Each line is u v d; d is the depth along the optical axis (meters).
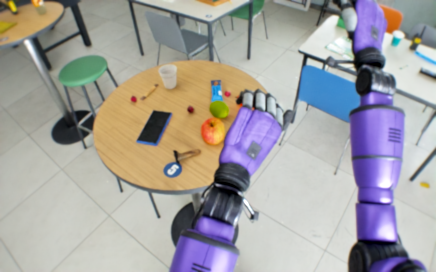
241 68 2.956
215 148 0.872
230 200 0.607
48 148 2.263
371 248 0.559
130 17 3.962
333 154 2.164
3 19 1.694
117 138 0.908
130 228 1.784
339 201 1.885
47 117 2.529
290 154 2.175
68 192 1.968
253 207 1.882
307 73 1.647
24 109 2.625
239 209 0.597
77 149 2.249
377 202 0.601
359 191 0.647
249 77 1.113
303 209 1.856
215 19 2.182
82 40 3.551
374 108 0.617
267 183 2.005
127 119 0.968
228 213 0.595
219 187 0.648
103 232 1.762
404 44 1.923
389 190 0.605
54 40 3.613
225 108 0.917
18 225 1.781
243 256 1.655
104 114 0.989
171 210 1.874
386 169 0.597
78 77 1.657
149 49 3.284
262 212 1.853
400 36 1.816
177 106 1.005
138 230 1.775
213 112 0.926
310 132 2.326
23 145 2.292
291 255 1.648
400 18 2.187
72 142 2.289
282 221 1.804
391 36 2.003
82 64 1.754
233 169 0.640
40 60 1.870
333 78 1.542
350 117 0.692
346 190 1.941
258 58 3.086
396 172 0.602
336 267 1.582
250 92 0.736
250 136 0.678
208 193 0.610
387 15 2.248
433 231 1.690
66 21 4.032
